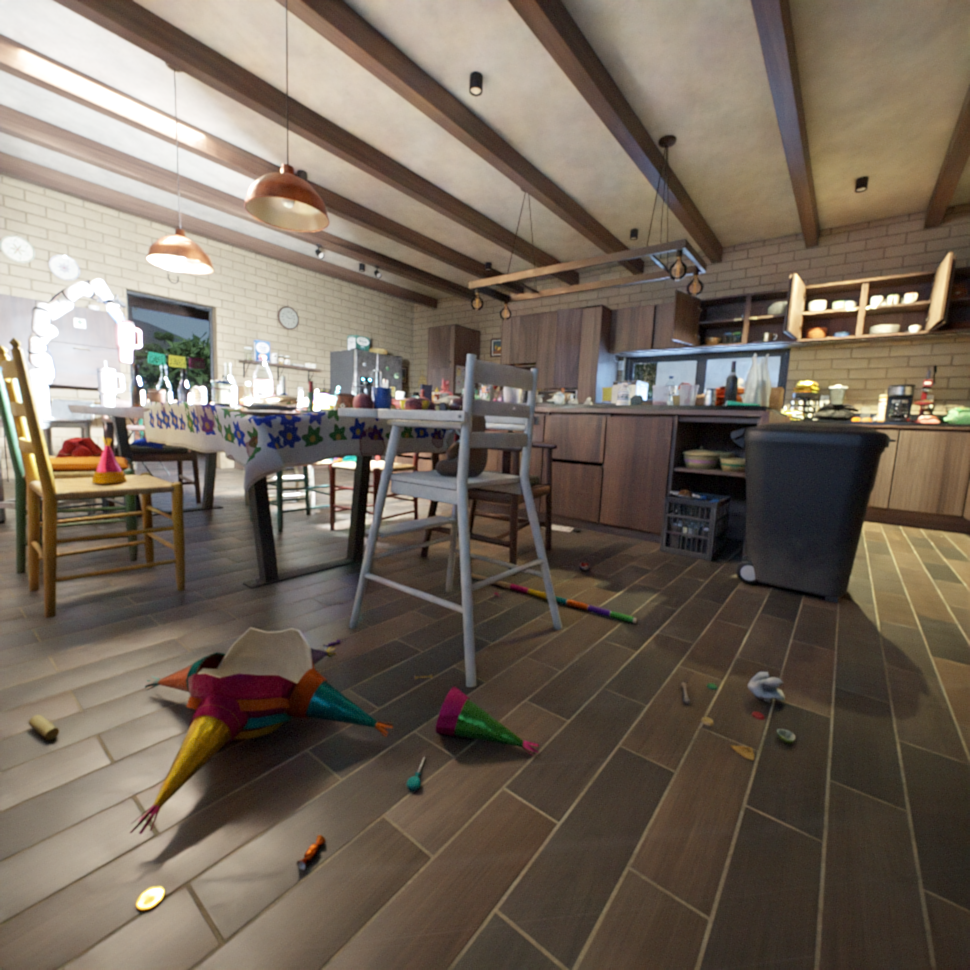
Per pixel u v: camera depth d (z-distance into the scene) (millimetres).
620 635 1694
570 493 3430
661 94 2954
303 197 2065
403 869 775
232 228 5396
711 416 2847
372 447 1894
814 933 701
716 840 856
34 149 3888
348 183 4249
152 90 3112
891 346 4506
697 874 788
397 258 6174
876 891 770
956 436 3828
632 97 2992
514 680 1366
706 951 671
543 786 968
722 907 734
